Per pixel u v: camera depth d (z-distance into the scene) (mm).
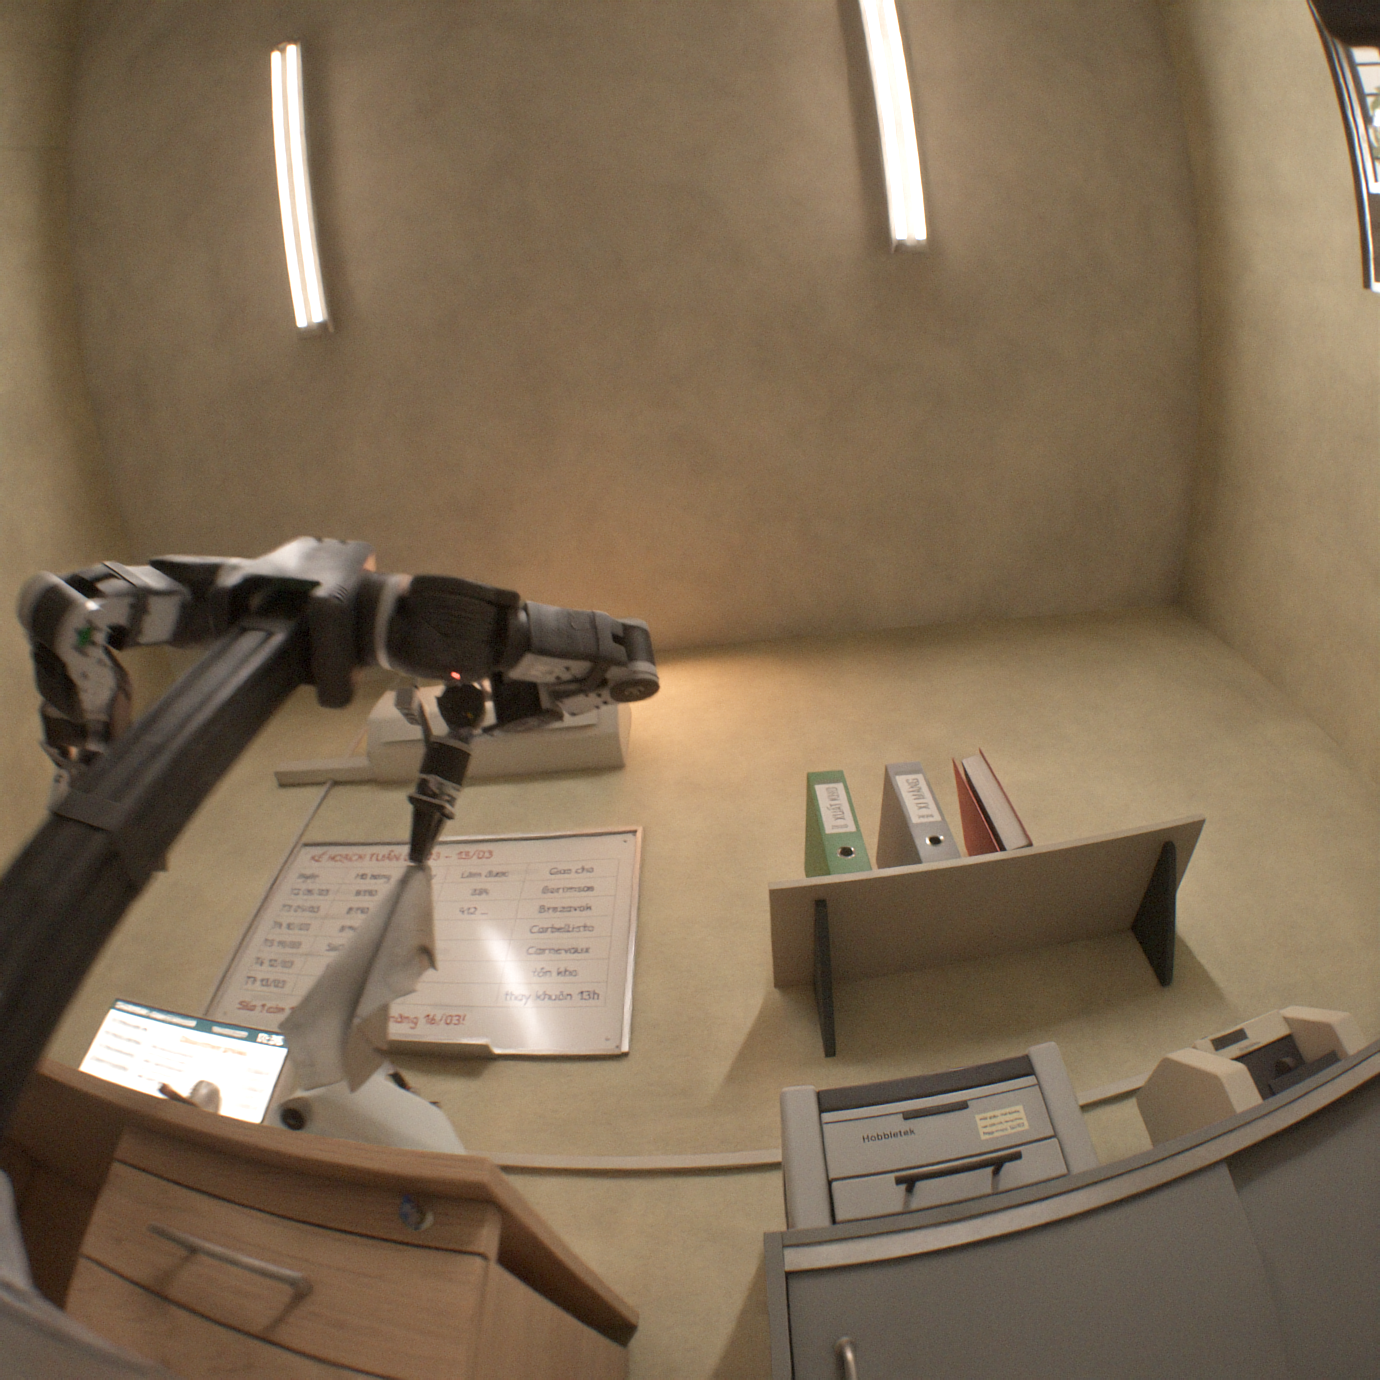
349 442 2334
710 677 2530
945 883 1231
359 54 1600
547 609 751
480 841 1863
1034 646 2480
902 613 2694
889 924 1281
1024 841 1239
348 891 1713
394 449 2357
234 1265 337
